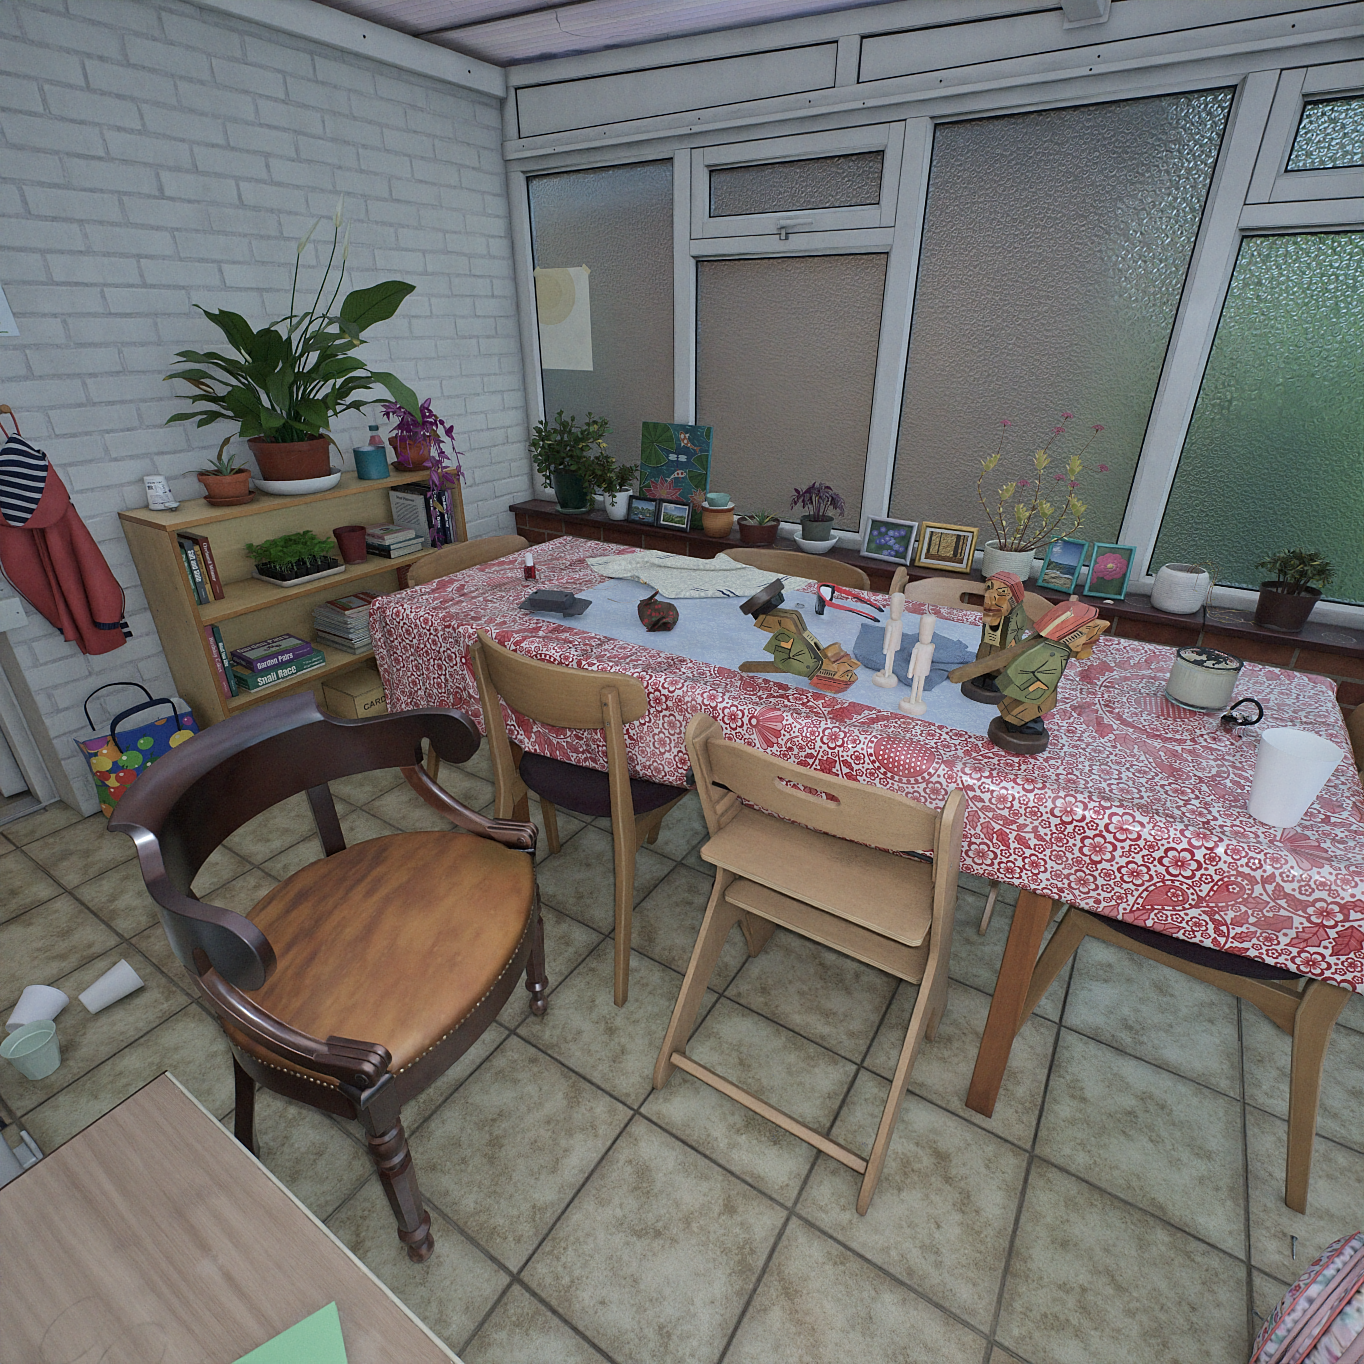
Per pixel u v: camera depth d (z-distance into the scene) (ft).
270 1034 3.300
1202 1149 4.537
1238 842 3.296
